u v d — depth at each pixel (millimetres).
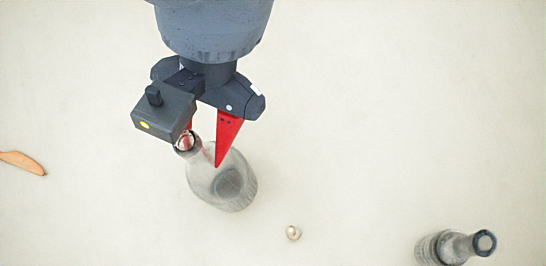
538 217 722
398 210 743
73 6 879
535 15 812
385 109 785
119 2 872
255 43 444
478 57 798
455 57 800
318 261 731
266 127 791
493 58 796
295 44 825
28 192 790
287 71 813
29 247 765
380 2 835
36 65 852
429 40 811
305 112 793
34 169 790
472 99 780
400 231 734
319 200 755
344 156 770
